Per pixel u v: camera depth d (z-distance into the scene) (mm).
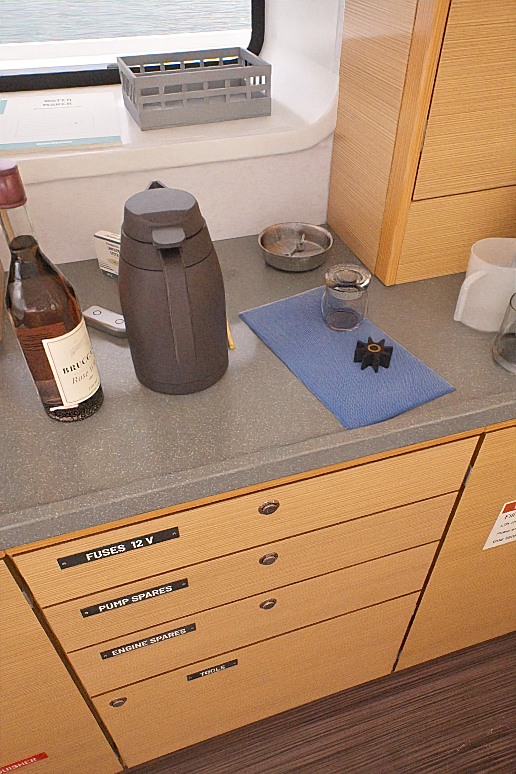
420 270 911
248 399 711
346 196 976
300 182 1016
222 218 1015
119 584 701
